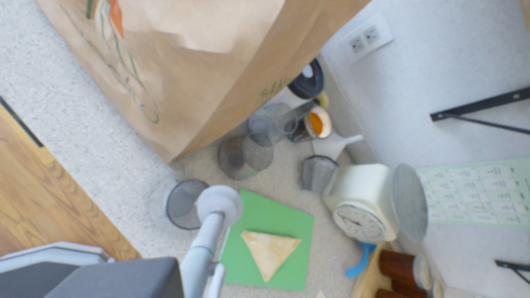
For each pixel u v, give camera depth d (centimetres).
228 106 19.4
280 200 49.4
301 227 50.4
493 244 58.4
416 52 46.6
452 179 55.9
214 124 22.4
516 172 46.6
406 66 49.1
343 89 60.7
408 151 59.5
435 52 44.6
